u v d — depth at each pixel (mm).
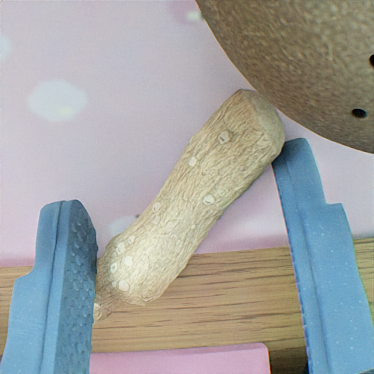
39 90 157
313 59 77
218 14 90
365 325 102
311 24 74
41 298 148
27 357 137
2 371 138
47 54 149
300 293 117
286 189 136
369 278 195
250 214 179
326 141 155
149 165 170
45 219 168
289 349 232
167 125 159
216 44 139
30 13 141
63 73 152
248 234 185
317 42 75
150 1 134
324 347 105
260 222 181
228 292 208
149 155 167
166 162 168
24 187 182
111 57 147
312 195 131
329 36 73
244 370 221
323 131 92
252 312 216
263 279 201
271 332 224
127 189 178
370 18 67
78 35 144
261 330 224
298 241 125
